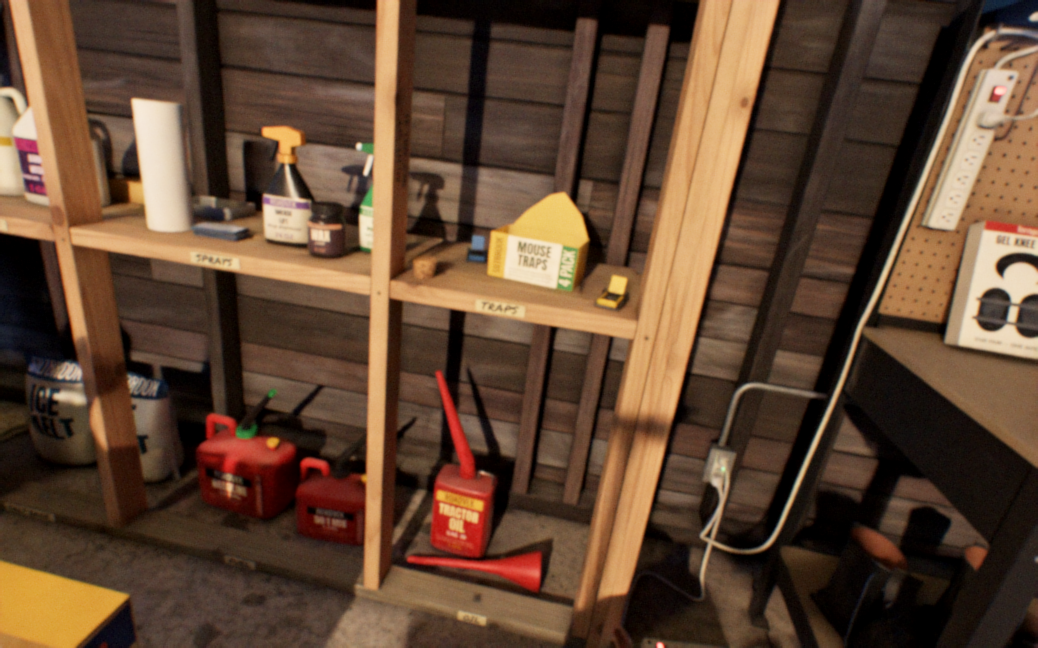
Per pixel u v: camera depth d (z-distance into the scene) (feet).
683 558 5.355
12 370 6.766
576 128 4.376
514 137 4.782
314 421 6.222
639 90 4.208
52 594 2.098
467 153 4.900
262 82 5.012
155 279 5.994
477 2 4.485
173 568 4.544
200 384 6.321
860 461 5.240
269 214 3.909
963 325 3.351
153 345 6.257
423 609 4.418
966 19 3.129
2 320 6.518
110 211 4.373
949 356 3.263
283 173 3.821
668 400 3.431
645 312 3.269
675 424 5.450
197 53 4.722
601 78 4.511
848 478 5.320
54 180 3.665
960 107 3.268
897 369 3.238
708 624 4.643
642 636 4.453
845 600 3.644
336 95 4.932
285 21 4.793
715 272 4.876
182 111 3.853
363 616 4.326
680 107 3.007
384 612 4.383
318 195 5.289
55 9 3.454
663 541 5.552
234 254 3.634
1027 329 3.290
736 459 5.106
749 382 4.802
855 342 3.716
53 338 6.477
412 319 5.563
